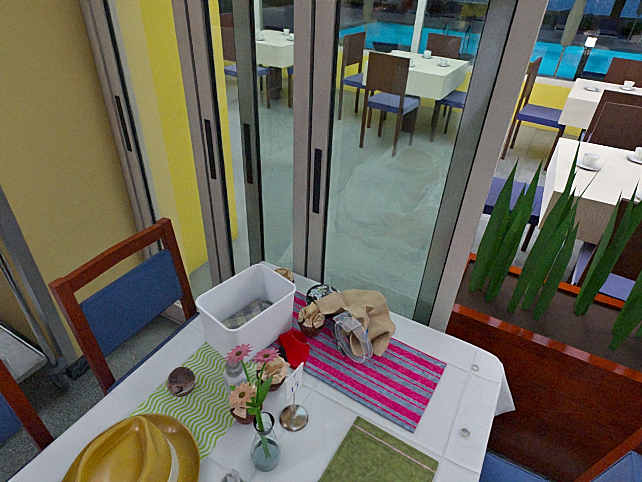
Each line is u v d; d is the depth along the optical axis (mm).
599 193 2010
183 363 1076
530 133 4874
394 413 983
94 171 1637
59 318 1704
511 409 1115
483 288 1564
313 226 1379
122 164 1722
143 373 1041
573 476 1552
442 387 1053
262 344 1097
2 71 1262
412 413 985
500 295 1536
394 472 870
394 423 966
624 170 2253
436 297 1285
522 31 837
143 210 1833
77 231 1654
